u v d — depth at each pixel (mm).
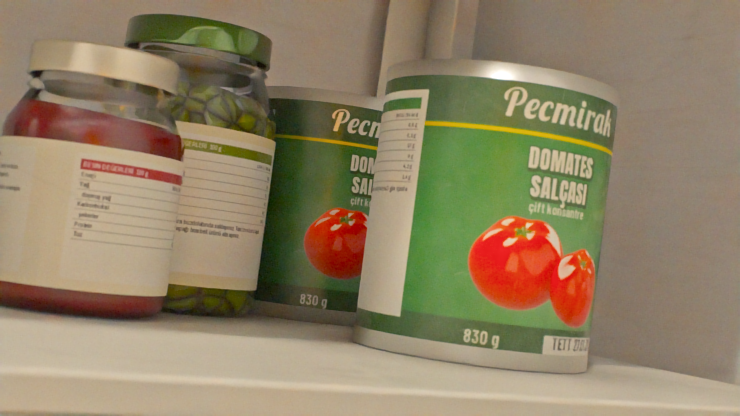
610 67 666
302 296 545
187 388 279
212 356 334
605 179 447
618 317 632
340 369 343
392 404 310
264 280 550
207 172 487
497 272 417
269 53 523
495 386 350
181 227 483
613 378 438
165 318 455
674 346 592
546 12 728
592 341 648
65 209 406
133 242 417
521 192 418
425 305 422
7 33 632
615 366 506
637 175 634
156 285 430
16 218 410
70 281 406
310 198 547
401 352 425
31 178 409
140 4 671
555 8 720
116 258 413
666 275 604
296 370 324
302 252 546
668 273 603
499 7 775
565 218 426
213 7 695
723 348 564
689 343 584
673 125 615
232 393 285
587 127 431
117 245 413
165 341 361
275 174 553
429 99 430
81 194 407
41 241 406
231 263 497
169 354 324
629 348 621
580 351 439
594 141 434
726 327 564
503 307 416
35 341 314
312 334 468
